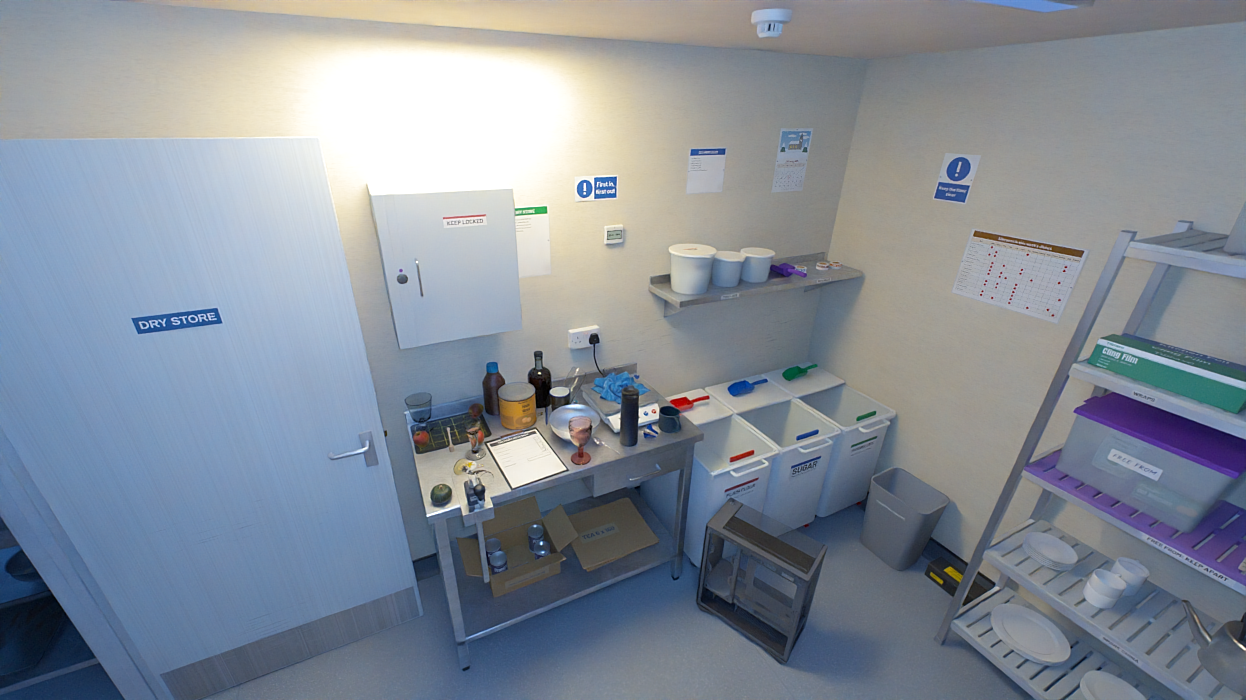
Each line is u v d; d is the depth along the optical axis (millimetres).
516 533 2368
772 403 2663
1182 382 1389
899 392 2611
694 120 2161
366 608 2125
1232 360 1560
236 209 1392
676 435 2054
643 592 2409
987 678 2054
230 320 1491
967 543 2428
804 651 2151
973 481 2349
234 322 1498
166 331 1433
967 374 2286
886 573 2522
